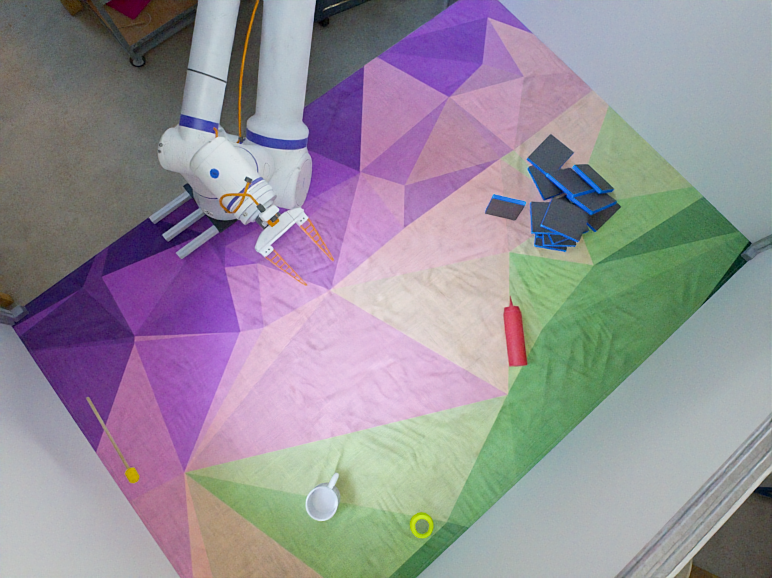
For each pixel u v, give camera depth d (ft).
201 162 3.458
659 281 5.206
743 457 2.201
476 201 5.377
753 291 4.332
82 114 8.774
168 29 8.712
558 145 5.465
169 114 8.808
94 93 8.880
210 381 4.858
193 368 4.885
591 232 5.321
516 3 5.817
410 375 4.915
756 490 7.289
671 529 2.144
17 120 8.720
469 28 5.913
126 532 4.214
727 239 5.337
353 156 5.474
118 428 4.733
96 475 4.422
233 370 4.889
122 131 8.709
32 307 4.994
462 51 5.833
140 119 8.773
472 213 5.343
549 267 5.216
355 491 4.646
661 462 2.960
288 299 5.072
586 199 5.120
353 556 4.511
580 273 5.207
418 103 5.651
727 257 5.287
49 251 8.155
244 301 5.057
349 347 4.969
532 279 5.180
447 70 5.765
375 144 5.515
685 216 5.390
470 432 4.797
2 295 7.738
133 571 3.929
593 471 3.596
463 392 4.887
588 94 5.731
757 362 3.133
